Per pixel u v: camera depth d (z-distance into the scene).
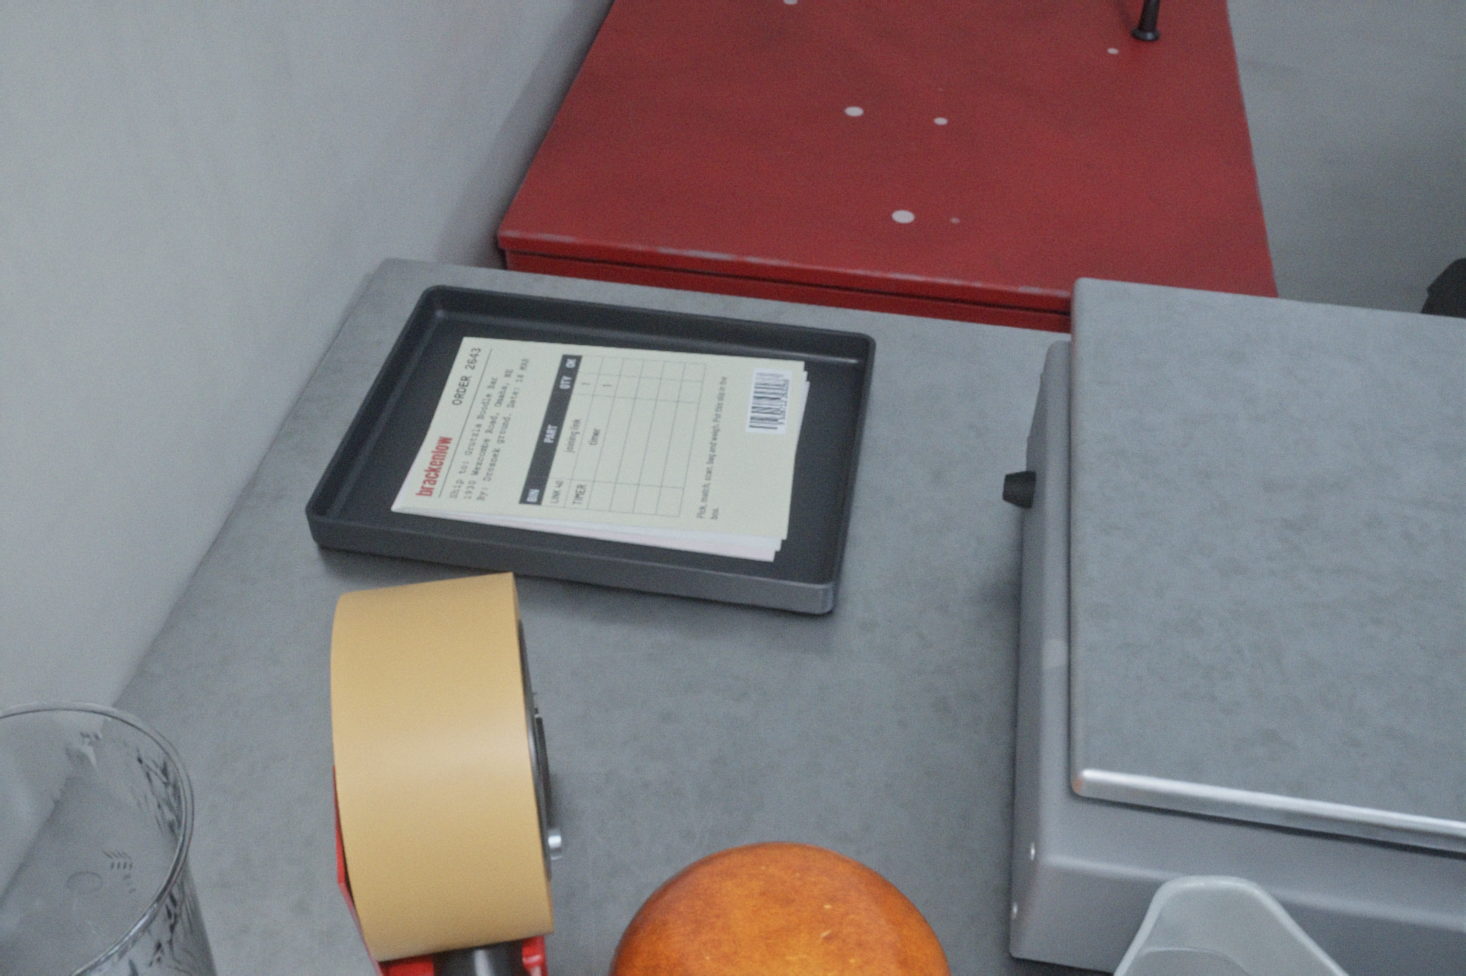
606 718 0.552
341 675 0.366
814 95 0.956
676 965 0.424
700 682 0.565
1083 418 0.516
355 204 0.743
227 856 0.507
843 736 0.547
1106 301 0.566
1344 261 1.664
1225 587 0.457
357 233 0.751
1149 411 0.519
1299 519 0.480
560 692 0.561
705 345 0.712
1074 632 0.447
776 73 0.977
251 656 0.572
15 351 0.477
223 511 0.640
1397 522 0.479
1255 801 0.401
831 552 0.612
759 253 0.824
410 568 0.607
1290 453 0.503
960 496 0.643
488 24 0.919
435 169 0.855
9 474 0.482
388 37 0.758
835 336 0.696
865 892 0.445
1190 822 0.438
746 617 0.590
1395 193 1.594
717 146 0.908
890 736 0.548
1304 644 0.441
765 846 0.461
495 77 0.947
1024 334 0.728
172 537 0.597
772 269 0.823
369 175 0.757
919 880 0.503
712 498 0.629
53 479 0.508
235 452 0.644
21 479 0.489
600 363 0.695
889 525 0.629
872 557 0.615
